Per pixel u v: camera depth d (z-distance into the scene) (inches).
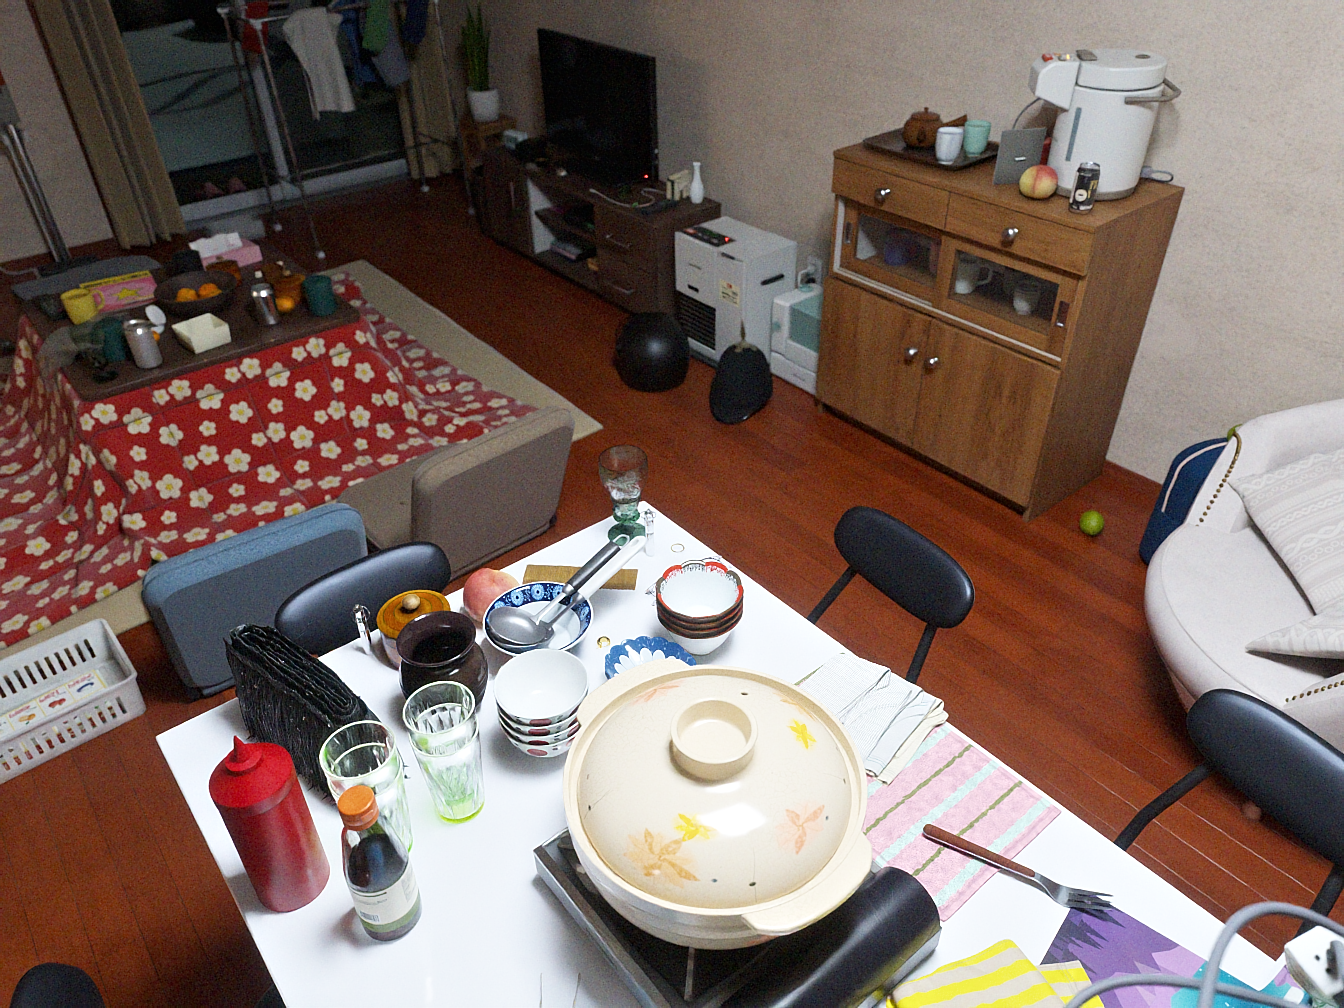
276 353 114.67
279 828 39.34
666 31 144.29
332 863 43.99
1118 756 81.82
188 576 75.69
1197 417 103.28
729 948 35.53
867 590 99.23
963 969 38.92
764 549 104.96
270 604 83.69
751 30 131.22
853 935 37.16
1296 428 79.25
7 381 127.79
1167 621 73.90
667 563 60.31
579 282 162.35
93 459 106.03
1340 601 69.66
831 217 132.73
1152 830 76.08
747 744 36.09
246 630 48.51
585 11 157.38
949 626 59.93
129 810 79.99
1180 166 95.00
